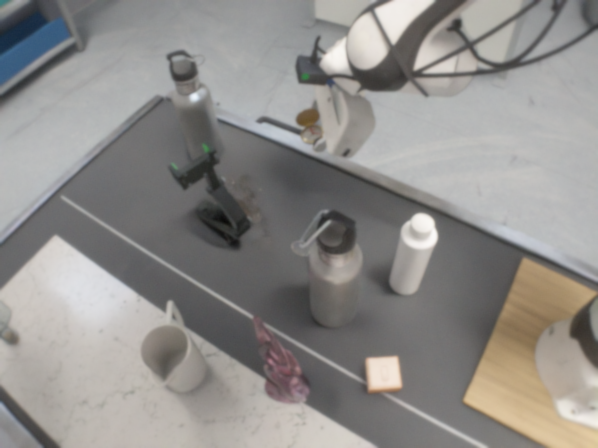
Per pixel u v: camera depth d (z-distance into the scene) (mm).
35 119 2305
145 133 961
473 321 661
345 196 823
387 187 823
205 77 2418
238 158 897
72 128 2230
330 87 646
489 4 2036
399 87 478
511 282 696
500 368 603
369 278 717
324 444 567
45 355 658
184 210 822
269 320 682
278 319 682
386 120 2124
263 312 691
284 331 670
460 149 1985
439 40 464
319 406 599
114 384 628
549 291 670
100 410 604
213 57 2537
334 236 511
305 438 574
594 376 496
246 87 2338
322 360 640
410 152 1987
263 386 620
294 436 576
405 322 668
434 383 608
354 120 606
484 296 685
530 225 1713
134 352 658
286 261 745
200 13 2885
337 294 572
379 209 801
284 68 2426
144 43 2695
